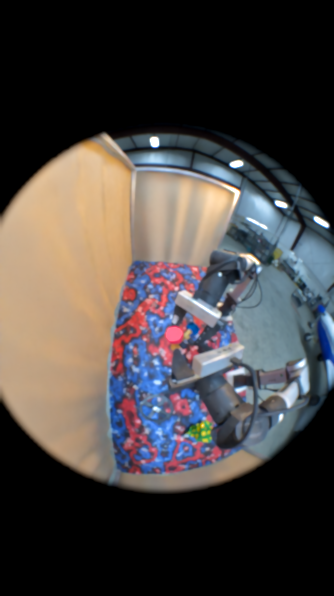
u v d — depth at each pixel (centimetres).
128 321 59.3
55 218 8.8
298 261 404.1
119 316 60.4
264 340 137.4
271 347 129.0
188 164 300.9
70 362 18.4
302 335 151.0
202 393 13.5
